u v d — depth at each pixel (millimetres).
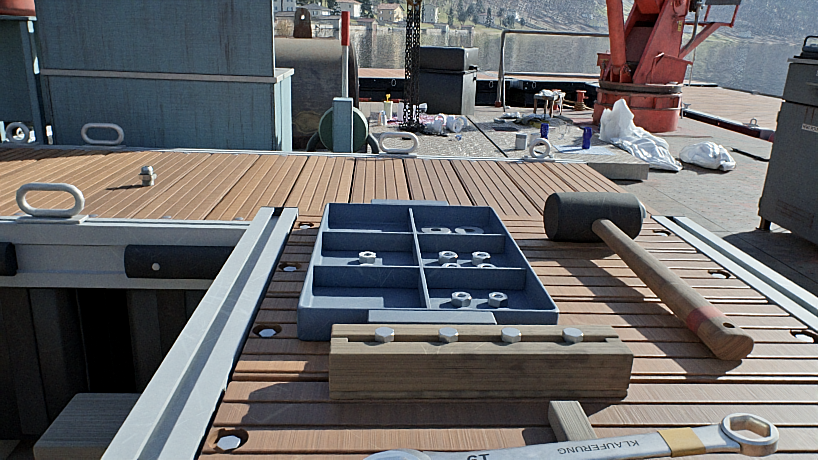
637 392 455
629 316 578
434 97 6900
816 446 402
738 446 352
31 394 1391
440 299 588
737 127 7923
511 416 420
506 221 852
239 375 460
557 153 4797
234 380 460
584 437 379
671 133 6825
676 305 559
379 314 492
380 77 13007
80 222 1226
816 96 3071
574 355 434
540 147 5019
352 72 5228
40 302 1333
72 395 1409
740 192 4372
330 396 430
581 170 1901
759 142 6581
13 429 1422
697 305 542
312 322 502
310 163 1846
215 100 2110
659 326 562
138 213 1312
